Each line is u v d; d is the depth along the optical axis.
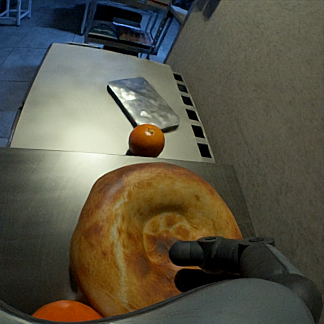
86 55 0.556
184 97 0.718
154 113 0.496
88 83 0.490
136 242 0.192
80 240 0.163
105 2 1.777
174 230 0.233
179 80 0.760
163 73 0.659
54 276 0.171
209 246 0.092
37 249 0.178
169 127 0.496
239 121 0.475
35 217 0.193
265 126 0.398
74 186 0.230
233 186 0.338
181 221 0.238
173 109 0.566
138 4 1.033
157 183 0.225
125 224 0.186
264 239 0.077
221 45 0.532
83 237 0.164
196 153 0.506
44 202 0.206
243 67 0.454
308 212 0.294
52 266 0.176
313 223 0.281
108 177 0.209
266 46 0.377
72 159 0.247
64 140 0.378
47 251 0.181
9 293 0.142
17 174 0.207
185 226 0.238
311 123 0.294
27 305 0.144
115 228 0.174
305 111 0.304
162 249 0.216
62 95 0.435
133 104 0.484
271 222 0.370
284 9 0.306
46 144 0.357
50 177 0.223
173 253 0.098
